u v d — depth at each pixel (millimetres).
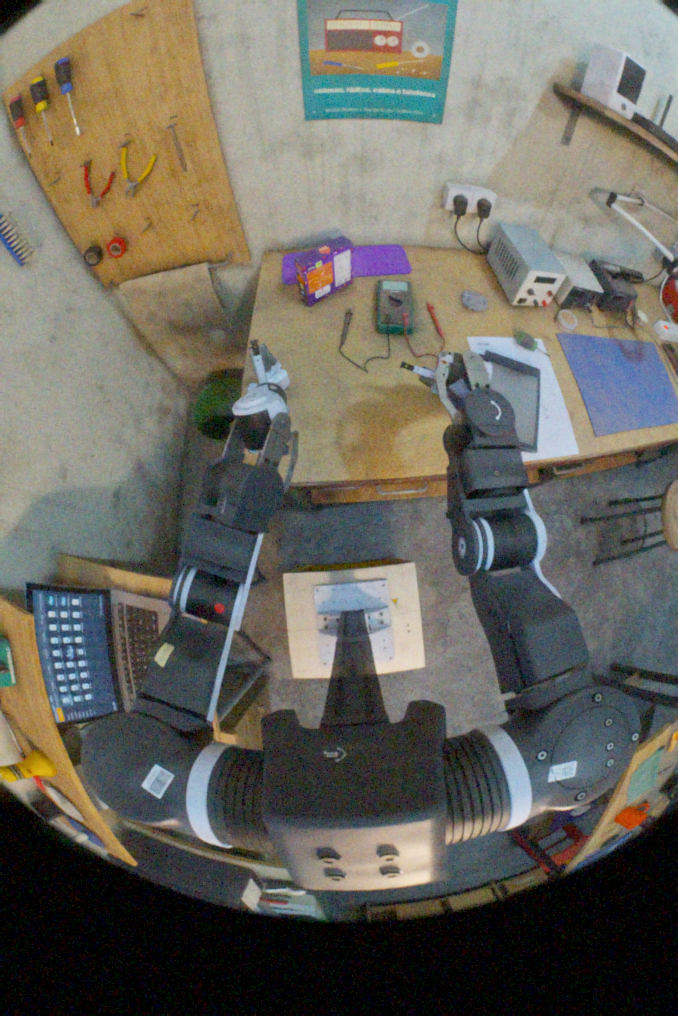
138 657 436
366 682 293
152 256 734
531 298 691
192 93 355
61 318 617
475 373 357
